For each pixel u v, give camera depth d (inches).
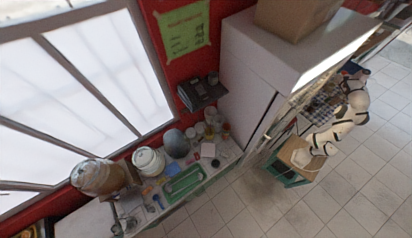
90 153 47.56
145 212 52.16
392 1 99.74
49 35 24.42
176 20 30.33
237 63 37.14
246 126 50.12
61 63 26.93
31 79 27.06
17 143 33.62
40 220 52.67
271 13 28.26
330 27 30.62
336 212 77.39
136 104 44.00
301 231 74.11
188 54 37.94
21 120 30.81
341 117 48.29
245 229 75.20
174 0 27.71
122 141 52.31
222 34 36.32
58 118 34.37
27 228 50.86
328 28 30.50
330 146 52.59
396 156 89.72
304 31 27.40
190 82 42.77
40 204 48.46
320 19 28.60
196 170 58.13
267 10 28.52
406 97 108.74
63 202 53.31
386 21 96.48
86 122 39.01
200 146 62.94
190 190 54.23
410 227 74.32
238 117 51.63
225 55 39.61
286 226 75.21
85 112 36.88
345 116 47.66
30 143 35.10
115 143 51.01
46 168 42.60
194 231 75.63
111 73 33.67
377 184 82.99
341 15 32.35
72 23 24.12
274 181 85.29
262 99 36.20
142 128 53.39
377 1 68.71
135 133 51.82
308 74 27.35
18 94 27.64
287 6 25.70
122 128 47.79
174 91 44.62
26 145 34.95
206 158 60.38
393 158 89.23
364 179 84.31
